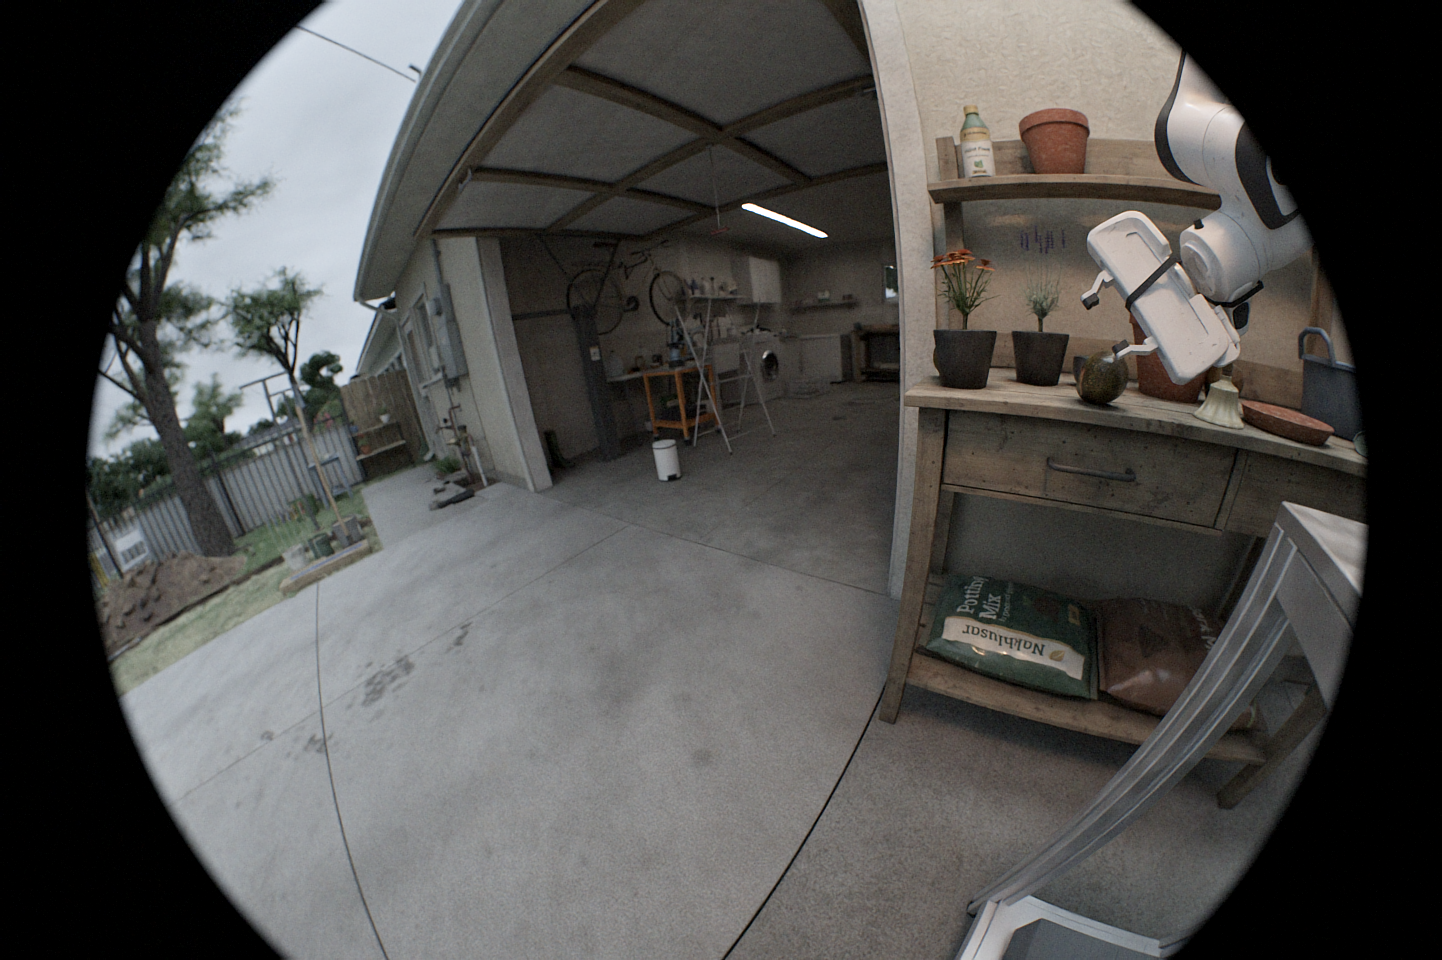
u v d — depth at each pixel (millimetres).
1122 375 368
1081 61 393
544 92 939
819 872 591
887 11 557
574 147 1408
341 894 427
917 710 920
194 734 660
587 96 1033
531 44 1013
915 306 938
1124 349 288
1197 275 218
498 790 792
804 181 2154
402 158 1531
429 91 1080
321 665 1186
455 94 1171
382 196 1881
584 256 3505
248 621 1459
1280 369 368
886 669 1074
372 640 1364
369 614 1553
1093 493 463
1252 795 316
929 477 619
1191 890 252
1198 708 161
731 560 1758
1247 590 143
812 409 4605
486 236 2174
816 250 6223
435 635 1403
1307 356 240
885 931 454
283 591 1747
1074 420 426
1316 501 209
